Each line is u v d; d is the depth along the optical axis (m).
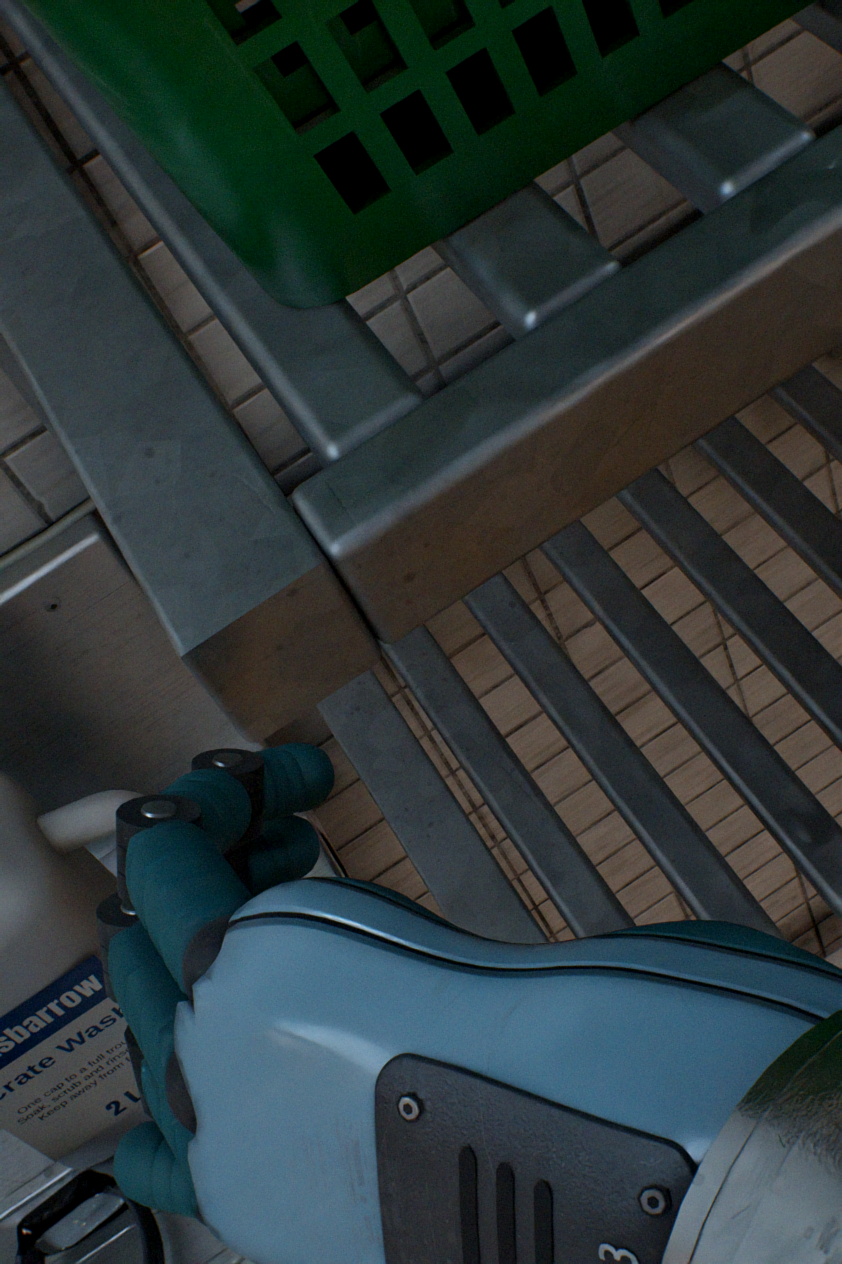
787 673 0.670
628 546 0.995
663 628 0.701
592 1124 0.173
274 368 0.309
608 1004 0.178
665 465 0.962
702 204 0.306
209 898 0.218
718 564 0.709
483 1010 0.186
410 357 0.820
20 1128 0.763
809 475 1.032
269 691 0.293
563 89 0.299
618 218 0.824
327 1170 0.197
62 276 0.345
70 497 0.780
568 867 0.655
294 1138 0.199
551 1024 0.181
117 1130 0.803
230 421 0.305
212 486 0.296
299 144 0.279
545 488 0.291
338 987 0.194
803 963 0.179
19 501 0.768
